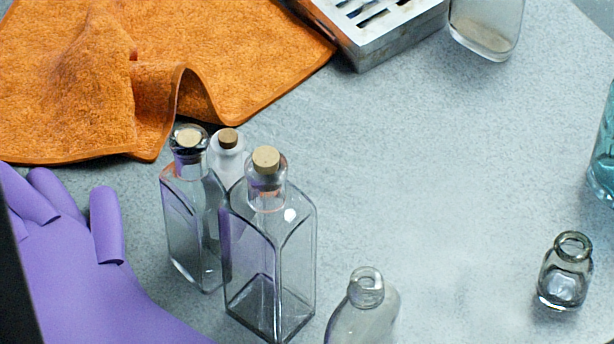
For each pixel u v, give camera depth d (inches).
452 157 44.77
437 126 45.46
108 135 44.12
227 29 47.50
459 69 46.80
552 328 41.29
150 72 44.45
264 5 48.10
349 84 46.42
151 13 47.83
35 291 40.89
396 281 42.17
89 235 42.20
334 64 46.90
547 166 44.59
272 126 45.43
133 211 43.55
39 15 47.83
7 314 13.96
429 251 42.77
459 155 44.81
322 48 46.85
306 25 47.53
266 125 45.45
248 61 46.72
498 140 45.15
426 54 47.16
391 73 46.69
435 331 41.22
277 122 45.52
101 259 41.59
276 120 45.57
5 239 13.12
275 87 46.10
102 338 40.22
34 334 14.48
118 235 42.07
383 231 43.17
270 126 45.43
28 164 44.38
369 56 46.24
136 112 45.26
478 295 41.91
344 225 43.29
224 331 41.18
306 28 47.45
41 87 45.85
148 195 43.89
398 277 42.25
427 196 43.91
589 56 47.15
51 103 45.39
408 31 46.68
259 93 45.95
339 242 42.94
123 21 47.29
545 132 45.34
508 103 46.00
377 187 44.10
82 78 44.81
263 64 46.65
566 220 43.43
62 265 41.45
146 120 45.25
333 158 44.72
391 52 46.90
